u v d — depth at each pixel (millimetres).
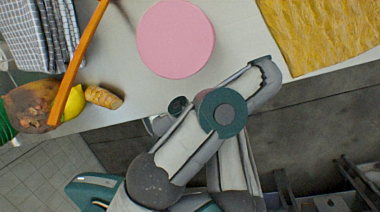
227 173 53
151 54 193
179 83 263
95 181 425
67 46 248
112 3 229
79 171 1599
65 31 236
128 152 1660
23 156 1145
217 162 56
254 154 1313
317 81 951
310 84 971
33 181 1162
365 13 158
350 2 158
